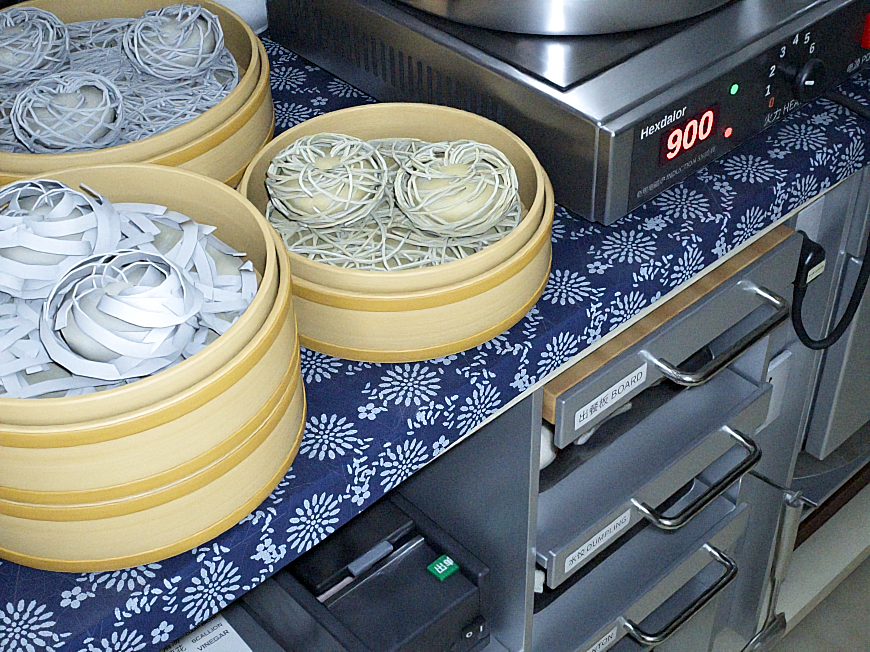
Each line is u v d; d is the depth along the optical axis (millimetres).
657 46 901
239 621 1107
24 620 656
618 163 841
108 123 905
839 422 1254
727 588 1438
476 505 1006
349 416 765
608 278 859
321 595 1079
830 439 1260
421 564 1032
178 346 644
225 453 665
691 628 1393
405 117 912
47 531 658
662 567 1177
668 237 892
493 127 884
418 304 768
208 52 982
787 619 1505
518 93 874
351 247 831
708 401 1118
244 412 666
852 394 1242
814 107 1018
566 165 870
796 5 944
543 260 828
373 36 971
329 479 731
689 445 1062
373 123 914
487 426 938
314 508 731
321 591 998
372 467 751
